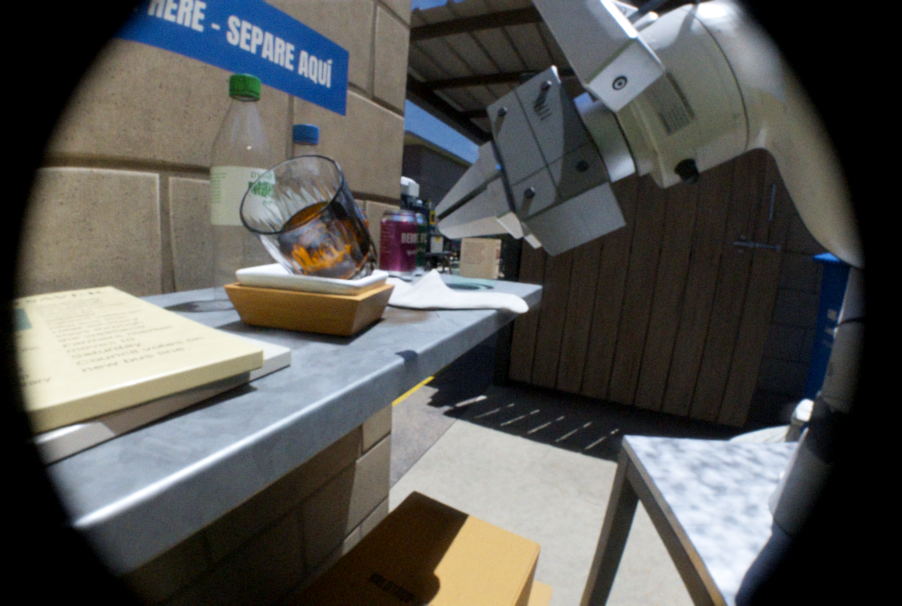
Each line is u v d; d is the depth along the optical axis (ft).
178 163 1.377
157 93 1.241
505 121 0.748
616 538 1.732
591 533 3.821
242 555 1.913
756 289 5.239
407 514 2.187
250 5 1.478
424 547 1.944
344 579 1.699
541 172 0.665
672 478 1.393
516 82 12.853
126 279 1.269
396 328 1.125
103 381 0.451
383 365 0.815
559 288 6.603
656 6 0.531
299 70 1.807
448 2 8.827
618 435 5.947
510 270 7.180
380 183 2.609
